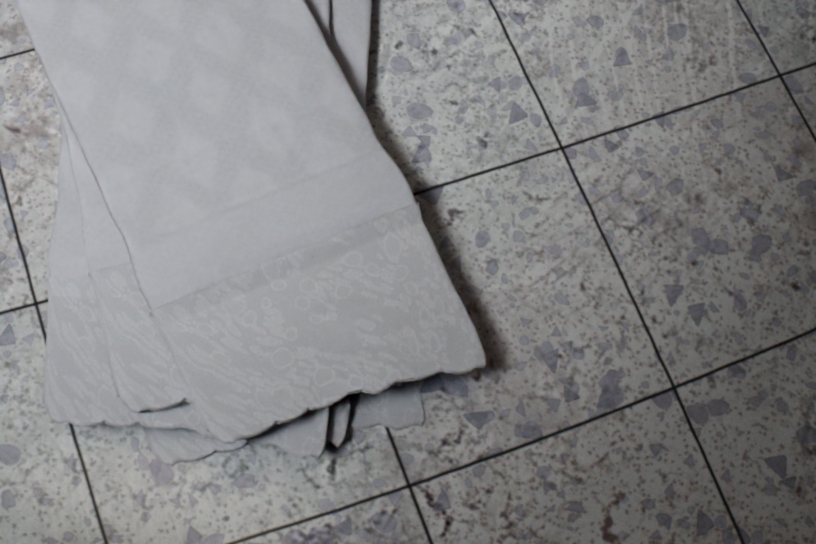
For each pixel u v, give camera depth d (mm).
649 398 365
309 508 346
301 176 369
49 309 361
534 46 427
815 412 363
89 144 373
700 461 355
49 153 401
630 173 404
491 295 381
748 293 383
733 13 436
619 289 383
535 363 370
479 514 347
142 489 348
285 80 386
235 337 347
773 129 413
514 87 419
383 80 418
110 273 360
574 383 367
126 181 367
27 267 381
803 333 376
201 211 362
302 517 345
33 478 348
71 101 380
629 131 411
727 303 381
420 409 361
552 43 428
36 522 341
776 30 433
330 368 343
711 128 413
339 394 339
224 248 356
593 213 396
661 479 352
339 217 362
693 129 412
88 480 348
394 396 363
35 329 371
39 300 375
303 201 365
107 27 394
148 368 347
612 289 383
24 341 369
